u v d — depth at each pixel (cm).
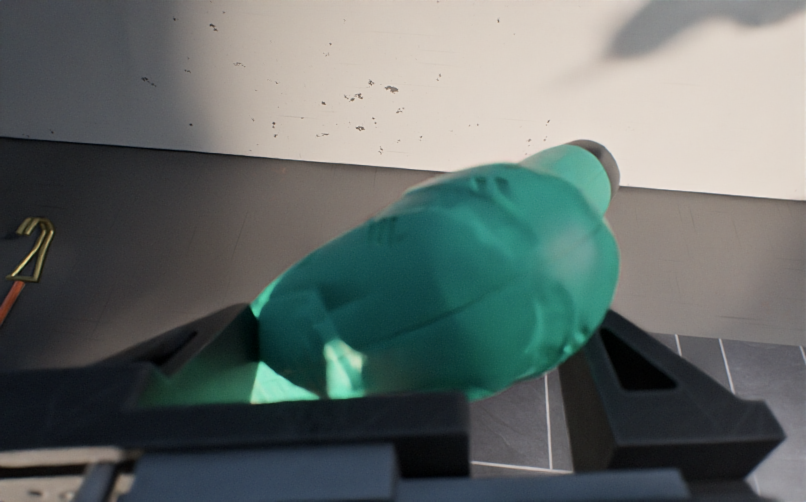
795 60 37.7
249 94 46.4
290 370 12.4
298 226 50.5
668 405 9.5
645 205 52.4
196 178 53.7
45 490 8.3
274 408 7.4
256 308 14.1
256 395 14.1
